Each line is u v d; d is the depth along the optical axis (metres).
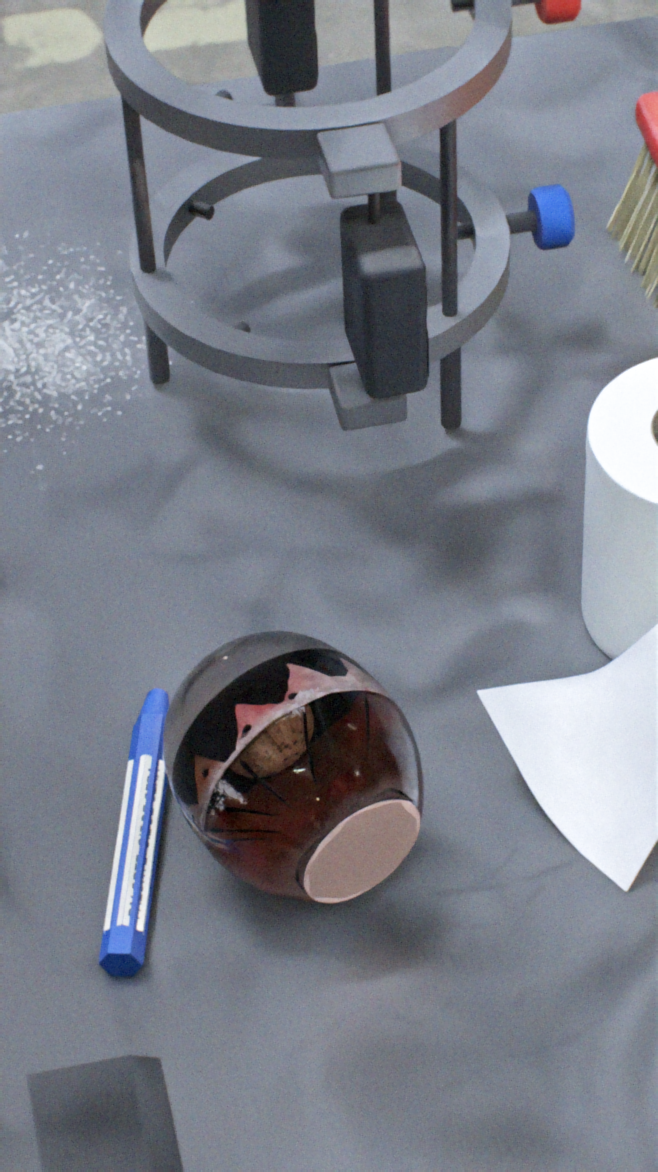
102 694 0.922
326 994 0.828
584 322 1.056
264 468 1.002
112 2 0.945
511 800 0.881
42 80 2.753
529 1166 0.781
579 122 1.153
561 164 1.132
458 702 0.913
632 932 0.841
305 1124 0.794
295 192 1.124
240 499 0.990
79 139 1.157
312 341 0.964
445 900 0.852
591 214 1.106
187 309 0.980
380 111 0.892
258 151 0.894
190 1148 0.789
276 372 0.961
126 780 0.880
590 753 0.877
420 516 0.980
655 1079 0.801
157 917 0.851
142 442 1.015
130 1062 0.805
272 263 1.090
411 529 0.975
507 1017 0.819
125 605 0.952
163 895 0.858
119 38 0.928
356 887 0.832
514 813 0.877
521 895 0.853
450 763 0.894
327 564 0.964
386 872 0.836
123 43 0.926
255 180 1.051
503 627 0.938
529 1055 0.809
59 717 0.915
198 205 1.031
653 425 0.890
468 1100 0.798
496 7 0.934
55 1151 0.783
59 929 0.849
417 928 0.845
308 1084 0.804
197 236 1.105
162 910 0.853
